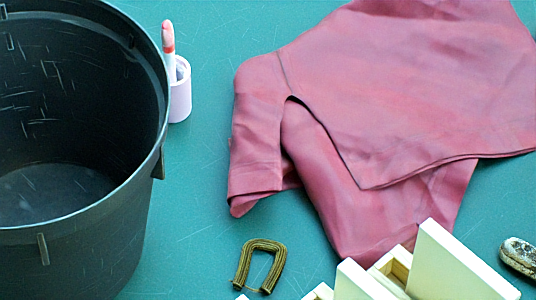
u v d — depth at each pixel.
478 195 0.735
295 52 0.775
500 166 0.748
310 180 0.719
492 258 0.709
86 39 0.665
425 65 0.789
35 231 0.568
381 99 0.760
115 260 0.648
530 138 0.758
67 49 0.674
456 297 0.618
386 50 0.796
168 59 0.727
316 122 0.744
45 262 0.591
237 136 0.732
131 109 0.675
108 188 0.729
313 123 0.743
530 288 0.698
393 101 0.760
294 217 0.723
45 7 0.660
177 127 0.761
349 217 0.707
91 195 0.726
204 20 0.813
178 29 0.808
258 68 0.763
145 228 0.681
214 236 0.714
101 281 0.655
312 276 0.700
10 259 0.598
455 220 0.724
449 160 0.729
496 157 0.744
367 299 0.551
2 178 0.732
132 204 0.614
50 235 0.575
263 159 0.716
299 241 0.714
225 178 0.739
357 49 0.793
